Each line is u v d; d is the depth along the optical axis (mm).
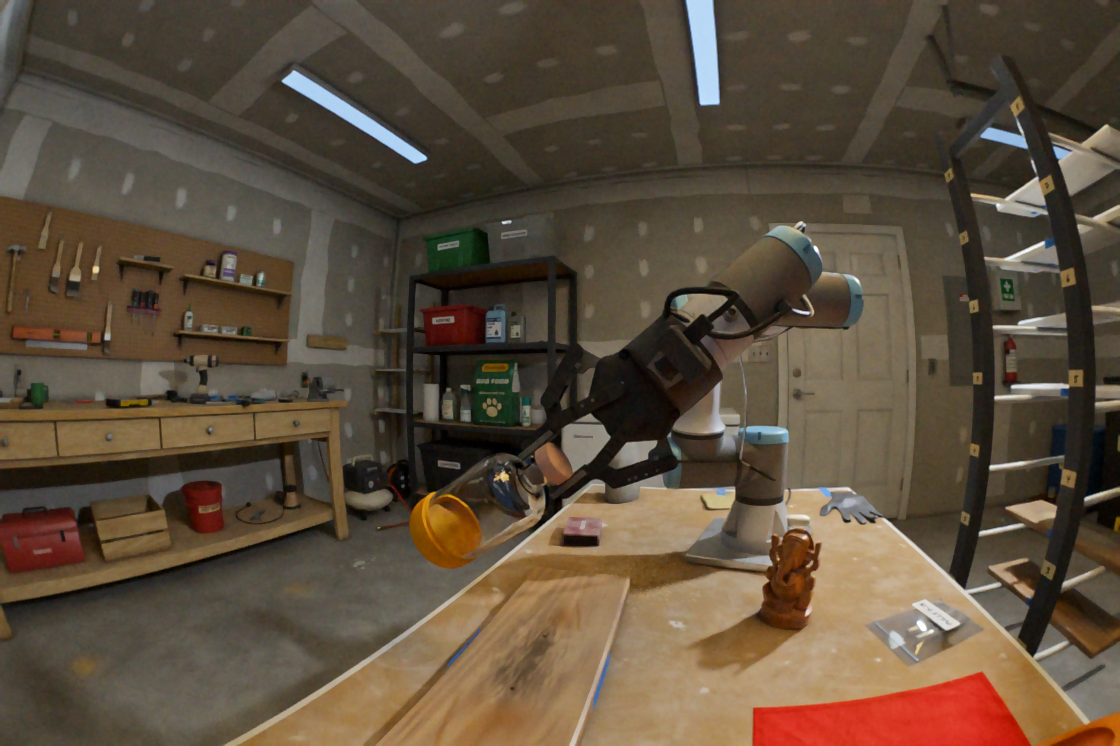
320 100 1564
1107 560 194
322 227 2677
